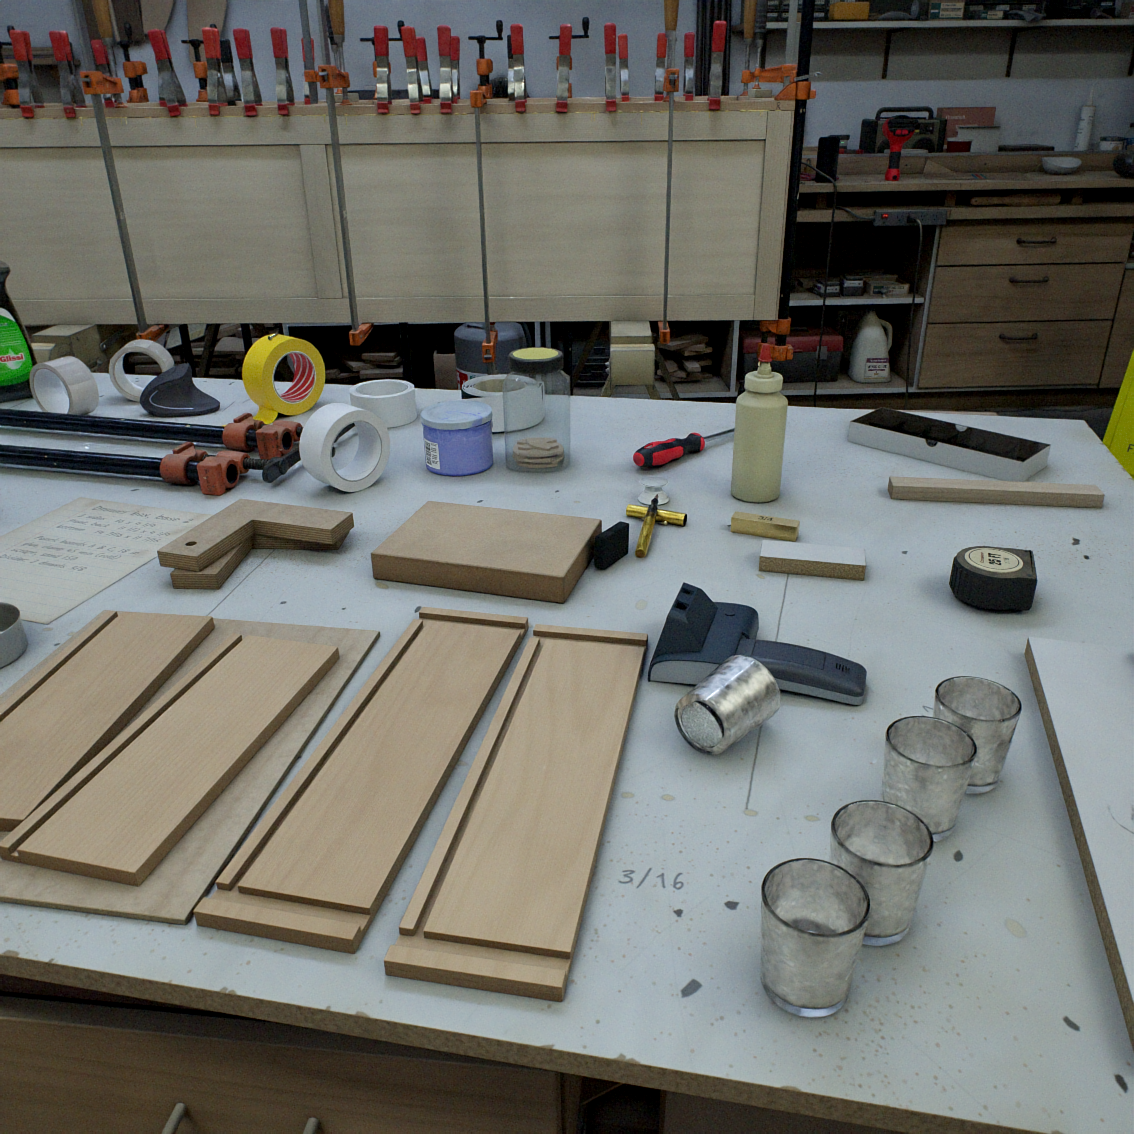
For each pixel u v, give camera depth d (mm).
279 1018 580
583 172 2174
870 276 3918
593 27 3791
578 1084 791
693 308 2294
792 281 3816
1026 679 868
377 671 868
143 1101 720
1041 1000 568
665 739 795
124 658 881
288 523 1097
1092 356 3802
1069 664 854
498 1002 571
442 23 3761
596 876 660
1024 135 4037
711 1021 558
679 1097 902
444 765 748
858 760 768
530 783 728
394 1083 677
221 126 2142
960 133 3885
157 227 2244
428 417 1310
